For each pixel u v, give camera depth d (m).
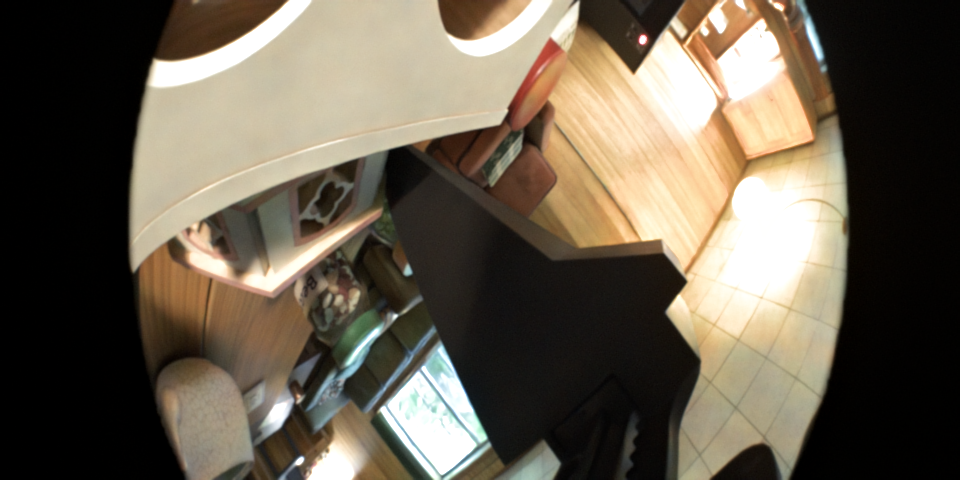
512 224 0.056
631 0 1.564
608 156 2.338
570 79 2.385
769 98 1.305
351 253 0.283
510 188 2.158
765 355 0.891
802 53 0.758
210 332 0.128
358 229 0.063
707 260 1.982
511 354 0.057
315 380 1.927
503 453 0.062
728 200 2.080
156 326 0.063
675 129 2.203
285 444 2.699
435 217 0.064
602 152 2.348
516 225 0.056
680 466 1.026
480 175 1.848
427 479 2.645
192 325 0.105
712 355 1.332
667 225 2.242
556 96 2.413
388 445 2.723
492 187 2.180
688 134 2.176
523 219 0.062
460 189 0.059
